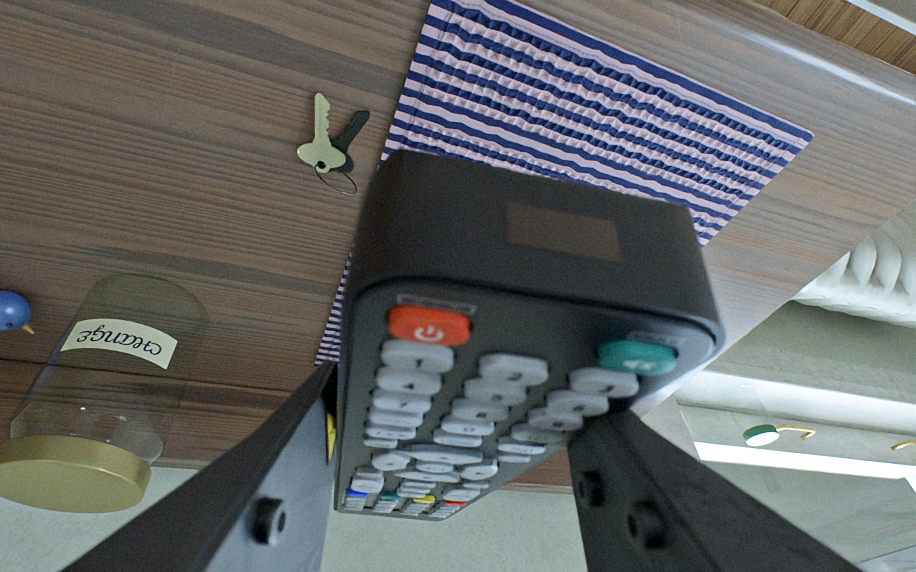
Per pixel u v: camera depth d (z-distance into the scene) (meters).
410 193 0.055
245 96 0.277
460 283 0.050
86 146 0.293
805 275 0.422
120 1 0.238
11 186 0.310
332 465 0.098
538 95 0.283
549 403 0.074
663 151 0.317
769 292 0.436
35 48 0.251
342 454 0.114
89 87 0.268
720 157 0.323
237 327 0.427
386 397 0.075
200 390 0.477
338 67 0.268
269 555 0.068
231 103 0.279
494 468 0.111
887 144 0.327
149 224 0.339
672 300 0.053
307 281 0.390
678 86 0.285
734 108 0.297
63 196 0.318
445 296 0.052
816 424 0.915
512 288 0.051
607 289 0.052
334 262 0.376
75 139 0.289
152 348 0.338
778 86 0.292
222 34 0.252
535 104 0.287
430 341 0.057
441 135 0.299
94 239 0.346
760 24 0.273
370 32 0.256
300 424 0.080
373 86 0.277
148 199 0.324
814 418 0.910
